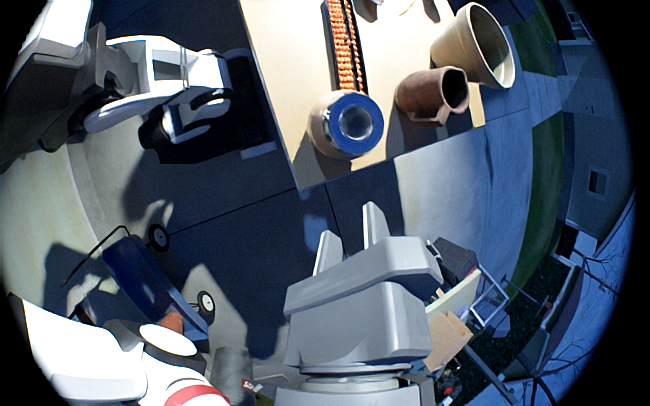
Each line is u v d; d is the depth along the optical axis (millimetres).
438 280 93
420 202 1468
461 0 683
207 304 1208
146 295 971
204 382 132
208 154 945
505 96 1448
